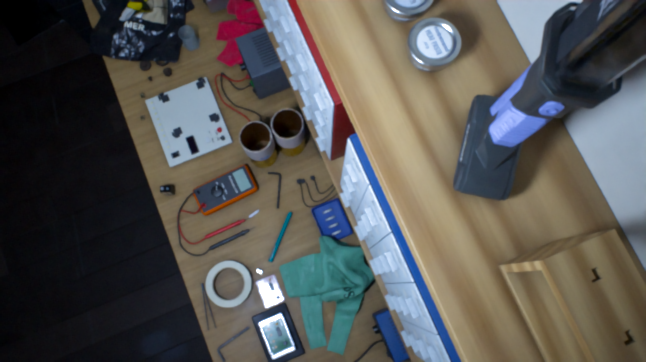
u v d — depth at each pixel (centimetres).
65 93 221.4
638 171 40.4
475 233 45.3
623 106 39.1
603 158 43.9
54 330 201.0
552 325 42.7
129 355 198.8
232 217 122.6
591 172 46.4
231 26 131.5
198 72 130.4
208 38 132.3
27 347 199.8
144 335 200.3
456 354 56.1
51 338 200.4
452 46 46.8
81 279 205.0
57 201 211.6
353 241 121.1
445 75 48.4
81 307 202.7
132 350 199.1
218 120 125.7
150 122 127.8
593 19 25.4
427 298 57.3
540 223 45.4
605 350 34.1
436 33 47.0
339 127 72.1
